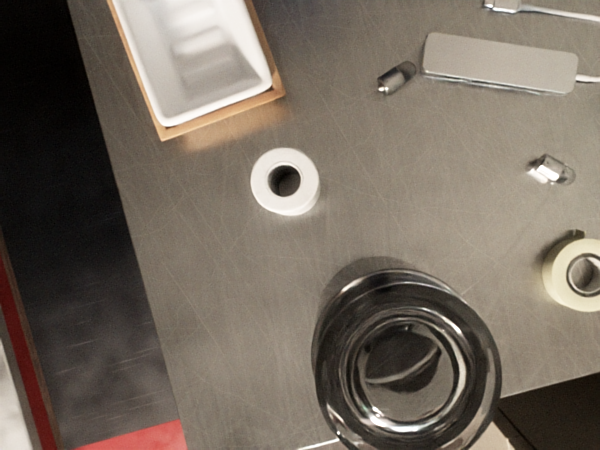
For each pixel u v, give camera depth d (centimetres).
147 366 103.5
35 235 103.5
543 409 60.6
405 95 41.7
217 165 41.9
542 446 52.7
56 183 103.3
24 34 103.0
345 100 41.8
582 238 39.9
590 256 40.7
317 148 41.8
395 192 41.8
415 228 41.8
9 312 50.5
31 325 103.7
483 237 41.8
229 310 42.1
